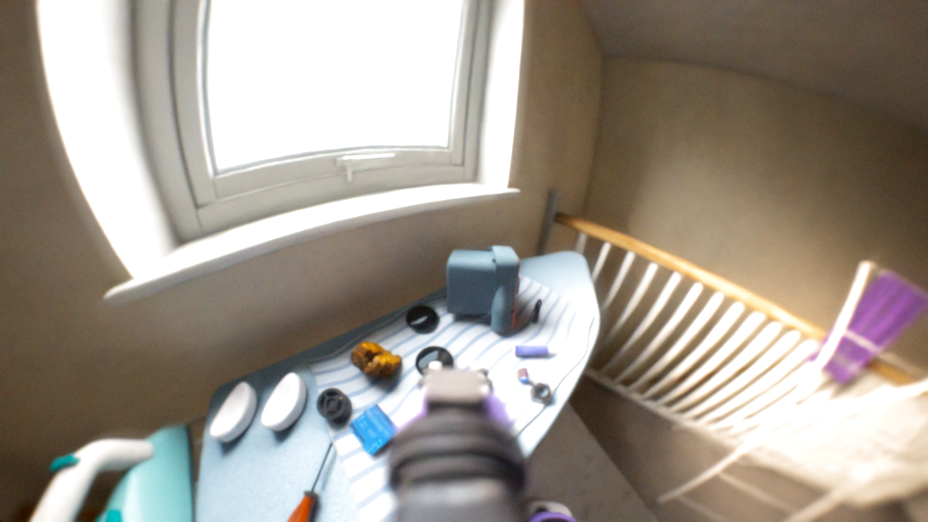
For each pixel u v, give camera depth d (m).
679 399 1.001
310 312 0.269
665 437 0.440
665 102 0.756
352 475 0.087
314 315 0.277
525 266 0.591
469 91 0.505
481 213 0.562
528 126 0.568
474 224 0.557
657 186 1.048
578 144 0.984
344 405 0.155
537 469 0.201
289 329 0.234
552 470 0.195
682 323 1.042
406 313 0.367
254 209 0.212
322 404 0.146
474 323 0.367
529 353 0.292
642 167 1.093
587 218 1.580
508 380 0.255
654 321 1.259
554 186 0.898
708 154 0.661
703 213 0.810
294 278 0.232
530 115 0.552
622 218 1.343
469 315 0.386
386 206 0.317
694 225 0.886
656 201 1.088
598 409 0.739
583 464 0.194
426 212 0.418
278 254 0.200
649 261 1.238
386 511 0.062
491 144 0.592
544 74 0.513
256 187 0.206
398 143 0.451
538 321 0.381
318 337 0.290
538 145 0.656
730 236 0.662
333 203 0.334
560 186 0.961
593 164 1.388
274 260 0.196
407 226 0.394
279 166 0.234
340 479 0.077
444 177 0.586
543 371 0.269
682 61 0.504
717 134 0.556
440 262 0.511
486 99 0.540
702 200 0.795
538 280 0.525
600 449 0.216
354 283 0.337
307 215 0.257
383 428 0.150
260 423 0.082
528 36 0.377
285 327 0.226
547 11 0.362
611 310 1.591
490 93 0.521
